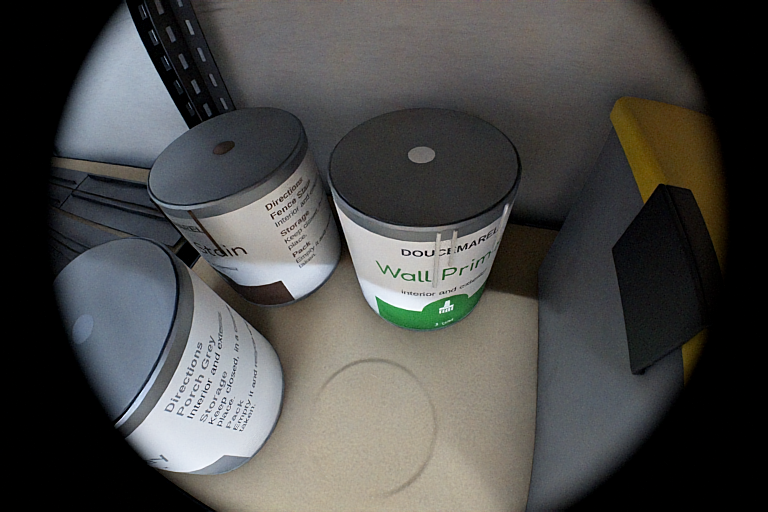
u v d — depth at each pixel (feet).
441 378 1.023
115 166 2.153
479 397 0.969
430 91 1.169
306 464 0.872
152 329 0.551
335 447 0.903
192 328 0.604
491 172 0.773
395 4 0.962
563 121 1.098
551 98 1.048
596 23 0.822
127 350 0.522
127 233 1.604
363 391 1.015
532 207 1.462
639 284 0.468
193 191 0.827
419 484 0.817
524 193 1.412
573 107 1.046
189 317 0.604
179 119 1.699
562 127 1.117
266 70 1.295
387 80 1.184
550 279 1.058
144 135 1.922
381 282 0.923
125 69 1.495
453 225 0.671
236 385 0.739
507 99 1.103
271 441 0.921
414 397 0.989
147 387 0.478
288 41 1.164
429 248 0.720
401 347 1.107
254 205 0.850
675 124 0.586
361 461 0.871
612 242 0.645
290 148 0.920
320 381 1.047
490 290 1.228
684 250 0.366
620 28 0.805
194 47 1.203
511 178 0.750
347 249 1.428
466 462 0.846
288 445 0.912
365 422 0.948
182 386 0.556
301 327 1.189
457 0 0.902
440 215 0.687
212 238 0.885
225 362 0.704
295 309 1.243
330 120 1.412
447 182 0.761
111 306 0.590
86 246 1.497
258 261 1.005
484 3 0.886
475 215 0.683
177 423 0.554
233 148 0.954
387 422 0.944
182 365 0.557
